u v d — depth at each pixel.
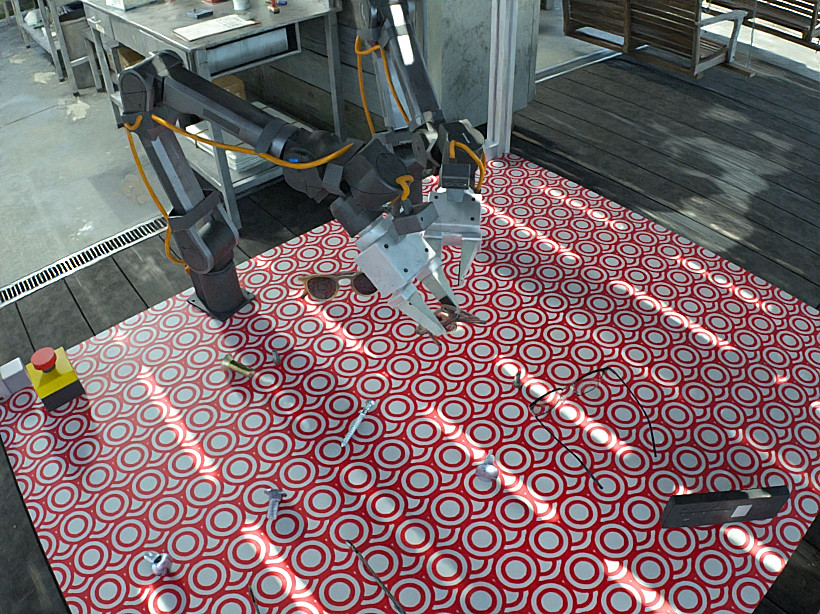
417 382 0.934
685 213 2.859
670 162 3.246
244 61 2.463
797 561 1.521
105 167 3.386
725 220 2.812
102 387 0.933
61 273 2.723
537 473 0.805
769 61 4.656
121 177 3.279
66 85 4.573
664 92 4.016
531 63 3.307
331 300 1.082
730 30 5.300
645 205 2.913
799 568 1.504
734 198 2.965
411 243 0.833
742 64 4.549
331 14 2.532
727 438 0.831
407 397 0.912
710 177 3.125
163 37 2.361
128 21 2.643
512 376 0.938
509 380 0.932
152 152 0.890
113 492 0.786
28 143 3.748
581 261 1.150
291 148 0.778
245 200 3.025
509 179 1.383
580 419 0.871
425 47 2.468
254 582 0.695
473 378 0.937
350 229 0.815
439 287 0.863
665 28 3.818
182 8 2.717
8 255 2.752
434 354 0.977
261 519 0.761
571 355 0.967
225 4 2.703
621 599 0.665
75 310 2.424
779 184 3.082
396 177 0.768
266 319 1.048
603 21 4.196
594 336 0.998
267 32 2.463
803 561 1.518
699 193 2.999
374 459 0.830
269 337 1.015
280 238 2.765
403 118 1.161
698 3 3.448
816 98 4.072
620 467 0.806
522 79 3.319
